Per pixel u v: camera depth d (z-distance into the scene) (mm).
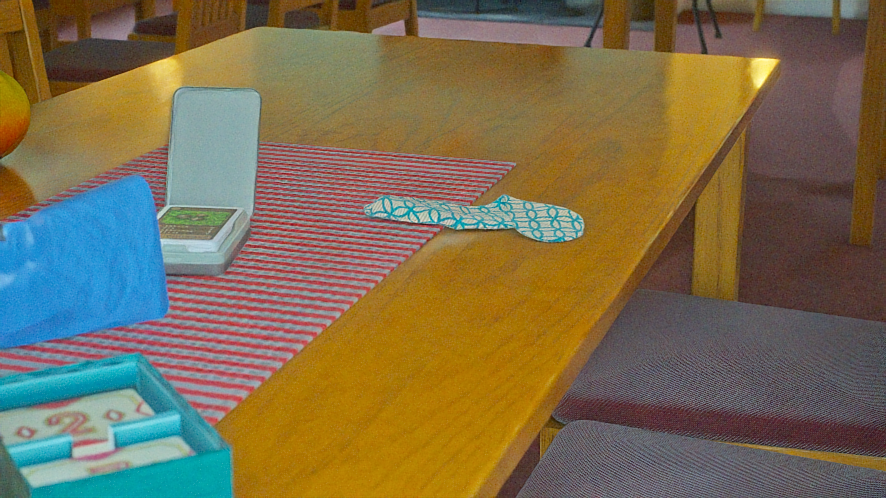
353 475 832
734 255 2060
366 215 1308
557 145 1570
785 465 1520
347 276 1150
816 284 3541
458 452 861
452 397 936
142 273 1031
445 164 1480
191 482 767
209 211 1222
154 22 4190
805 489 1457
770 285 3531
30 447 795
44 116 1676
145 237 1031
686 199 1400
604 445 1562
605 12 3874
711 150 1556
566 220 1279
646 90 1846
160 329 1038
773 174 4507
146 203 1032
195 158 1266
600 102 1776
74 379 876
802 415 1665
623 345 1843
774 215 4090
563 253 1218
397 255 1201
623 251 1225
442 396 938
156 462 755
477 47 2121
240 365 977
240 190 1259
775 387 1713
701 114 1719
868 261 3711
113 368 885
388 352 1008
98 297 1012
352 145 1561
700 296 2089
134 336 1025
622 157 1524
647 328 1890
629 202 1365
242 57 2030
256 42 2142
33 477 786
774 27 7113
